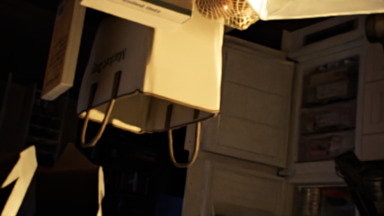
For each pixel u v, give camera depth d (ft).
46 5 4.367
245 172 10.258
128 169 19.097
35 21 12.943
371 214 8.129
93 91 4.081
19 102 18.410
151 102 4.691
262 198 10.391
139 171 19.325
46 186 0.575
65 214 0.562
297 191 10.928
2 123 18.019
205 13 3.583
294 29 11.570
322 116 10.803
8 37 14.226
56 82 3.785
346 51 10.413
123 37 3.934
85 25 12.770
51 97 4.060
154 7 2.473
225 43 10.644
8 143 18.038
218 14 3.520
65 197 0.571
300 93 11.184
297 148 10.929
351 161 7.787
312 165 10.408
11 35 14.056
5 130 18.041
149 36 3.564
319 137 10.718
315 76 11.045
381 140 9.023
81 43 13.944
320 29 11.045
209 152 10.220
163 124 4.454
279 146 10.777
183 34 3.700
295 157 10.865
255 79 10.713
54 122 18.728
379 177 6.935
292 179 10.737
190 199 9.734
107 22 4.316
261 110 10.652
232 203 10.012
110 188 19.420
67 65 3.711
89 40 13.667
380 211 9.345
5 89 18.219
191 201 9.739
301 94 11.195
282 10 2.913
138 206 19.591
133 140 20.480
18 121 18.307
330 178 9.998
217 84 3.746
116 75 3.757
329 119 10.551
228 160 10.291
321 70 10.884
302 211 10.927
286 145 10.839
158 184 19.666
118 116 4.534
